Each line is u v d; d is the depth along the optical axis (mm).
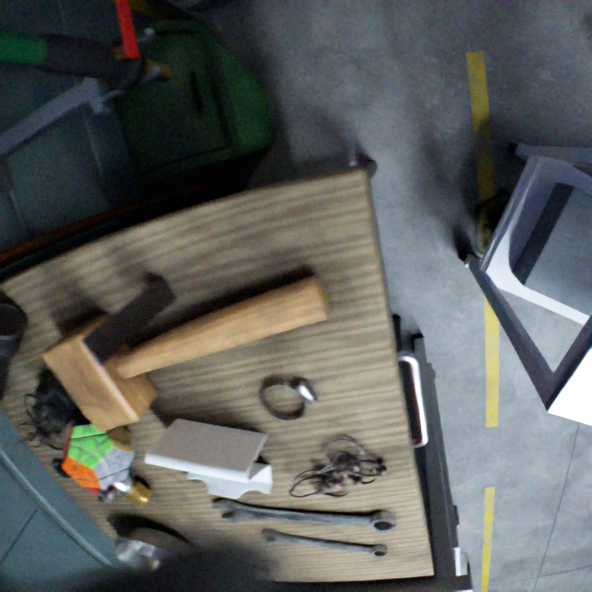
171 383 314
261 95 799
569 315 1017
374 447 362
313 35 761
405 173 983
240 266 258
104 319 263
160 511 431
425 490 717
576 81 830
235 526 444
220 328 254
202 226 240
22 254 353
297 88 838
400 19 748
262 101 805
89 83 254
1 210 336
